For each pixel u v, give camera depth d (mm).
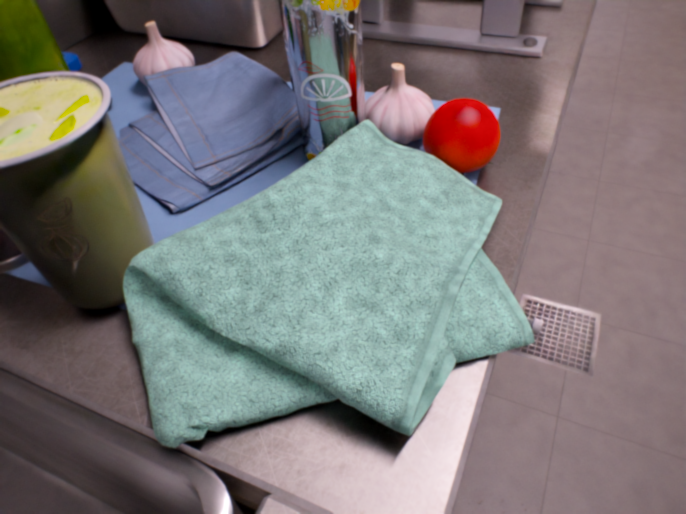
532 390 1206
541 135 427
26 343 316
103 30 660
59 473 475
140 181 417
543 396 1193
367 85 508
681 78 2119
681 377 1200
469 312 285
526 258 1495
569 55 520
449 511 233
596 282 1414
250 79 496
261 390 262
